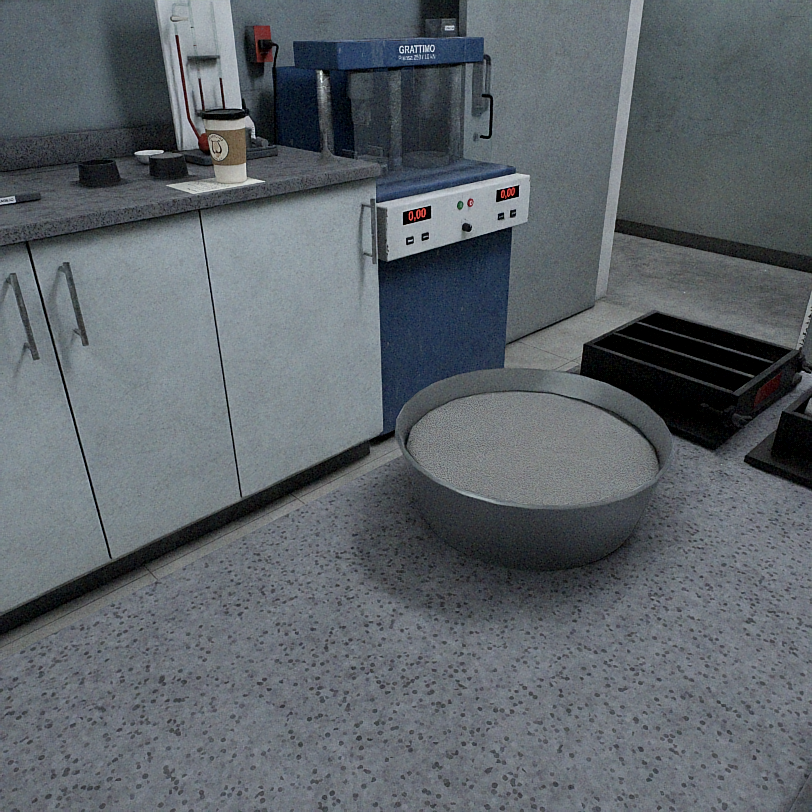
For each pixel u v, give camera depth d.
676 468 0.657
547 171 2.802
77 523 1.569
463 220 2.114
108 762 0.401
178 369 1.612
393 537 0.573
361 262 1.881
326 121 2.002
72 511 1.551
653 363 0.791
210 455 1.755
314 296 1.811
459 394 0.668
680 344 0.812
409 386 2.294
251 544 0.567
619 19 2.790
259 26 2.026
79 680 0.451
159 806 0.378
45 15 1.700
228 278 1.621
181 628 0.489
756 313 3.318
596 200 3.109
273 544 0.567
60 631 0.487
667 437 0.567
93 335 1.450
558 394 0.671
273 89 2.107
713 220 4.125
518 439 0.600
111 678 0.452
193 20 1.773
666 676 0.450
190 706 0.433
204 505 1.795
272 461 1.903
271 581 0.529
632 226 4.504
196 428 1.700
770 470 0.649
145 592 0.520
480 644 0.474
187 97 1.827
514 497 0.528
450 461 0.573
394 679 0.450
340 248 1.816
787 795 0.380
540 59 2.554
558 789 0.384
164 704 0.435
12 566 1.499
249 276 1.658
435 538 0.572
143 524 1.689
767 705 0.430
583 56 2.715
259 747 0.408
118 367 1.511
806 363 0.778
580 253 3.164
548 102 2.665
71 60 1.770
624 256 4.130
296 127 2.177
